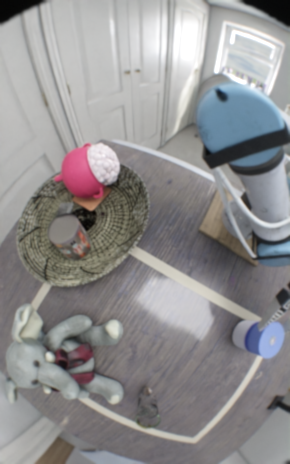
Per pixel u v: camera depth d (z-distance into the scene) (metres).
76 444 0.441
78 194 0.362
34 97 0.327
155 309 0.337
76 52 0.257
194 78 1.105
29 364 0.139
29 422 0.171
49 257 0.374
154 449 0.156
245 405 0.204
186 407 0.231
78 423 0.198
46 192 0.426
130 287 0.357
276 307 0.180
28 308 0.195
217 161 0.108
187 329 0.317
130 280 0.363
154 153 0.536
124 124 0.937
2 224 0.570
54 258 0.376
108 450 0.148
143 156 0.525
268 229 0.179
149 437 0.185
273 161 0.093
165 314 0.332
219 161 0.107
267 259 0.219
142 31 0.278
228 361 0.276
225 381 0.253
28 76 0.219
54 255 0.378
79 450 0.393
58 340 0.232
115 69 0.491
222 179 0.121
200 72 1.071
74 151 0.317
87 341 0.273
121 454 0.140
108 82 0.546
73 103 0.509
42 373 0.143
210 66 0.931
